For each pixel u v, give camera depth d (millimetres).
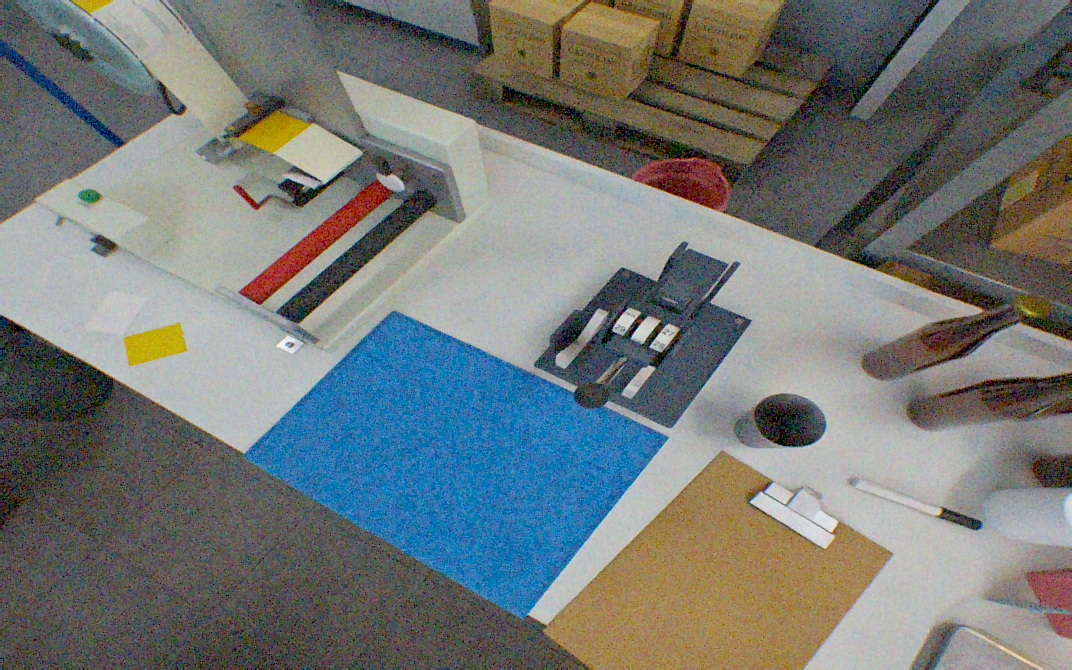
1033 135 474
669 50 2000
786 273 748
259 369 699
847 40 1944
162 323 731
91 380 1547
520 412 664
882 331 707
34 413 1450
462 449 645
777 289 737
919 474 626
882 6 1799
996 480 622
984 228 681
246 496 1487
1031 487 618
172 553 1425
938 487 619
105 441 1562
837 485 623
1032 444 639
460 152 634
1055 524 522
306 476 633
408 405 670
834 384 677
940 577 579
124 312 738
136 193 792
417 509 616
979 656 546
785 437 631
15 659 1328
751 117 1886
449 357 697
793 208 1885
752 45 1836
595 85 1913
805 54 2022
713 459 639
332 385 683
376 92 639
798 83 1956
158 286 757
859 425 653
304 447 649
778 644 551
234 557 1418
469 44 2291
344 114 620
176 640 1337
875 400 666
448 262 765
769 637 554
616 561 589
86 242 792
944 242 673
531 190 819
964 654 547
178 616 1360
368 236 678
